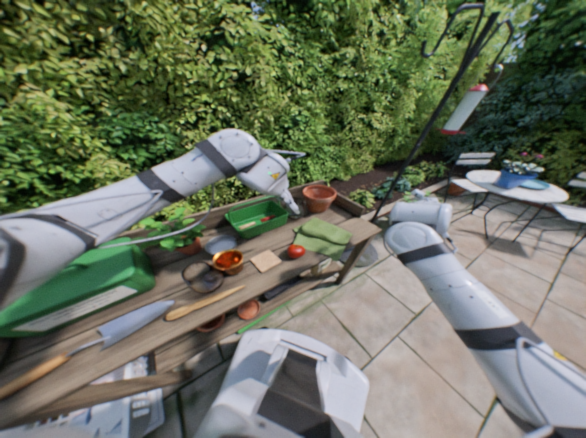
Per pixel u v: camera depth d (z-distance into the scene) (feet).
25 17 2.709
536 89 7.718
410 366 3.095
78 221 0.821
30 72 3.180
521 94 8.075
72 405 1.349
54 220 0.731
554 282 4.497
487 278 4.563
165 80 3.894
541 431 0.536
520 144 9.012
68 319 1.382
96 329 1.421
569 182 4.833
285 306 3.903
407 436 2.472
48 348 1.315
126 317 1.451
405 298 4.095
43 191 3.727
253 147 1.038
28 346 1.324
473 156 5.919
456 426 2.552
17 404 1.085
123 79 3.858
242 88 4.573
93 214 0.841
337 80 6.184
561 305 4.017
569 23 6.630
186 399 2.730
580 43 6.604
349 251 5.095
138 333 1.403
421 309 3.897
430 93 8.229
